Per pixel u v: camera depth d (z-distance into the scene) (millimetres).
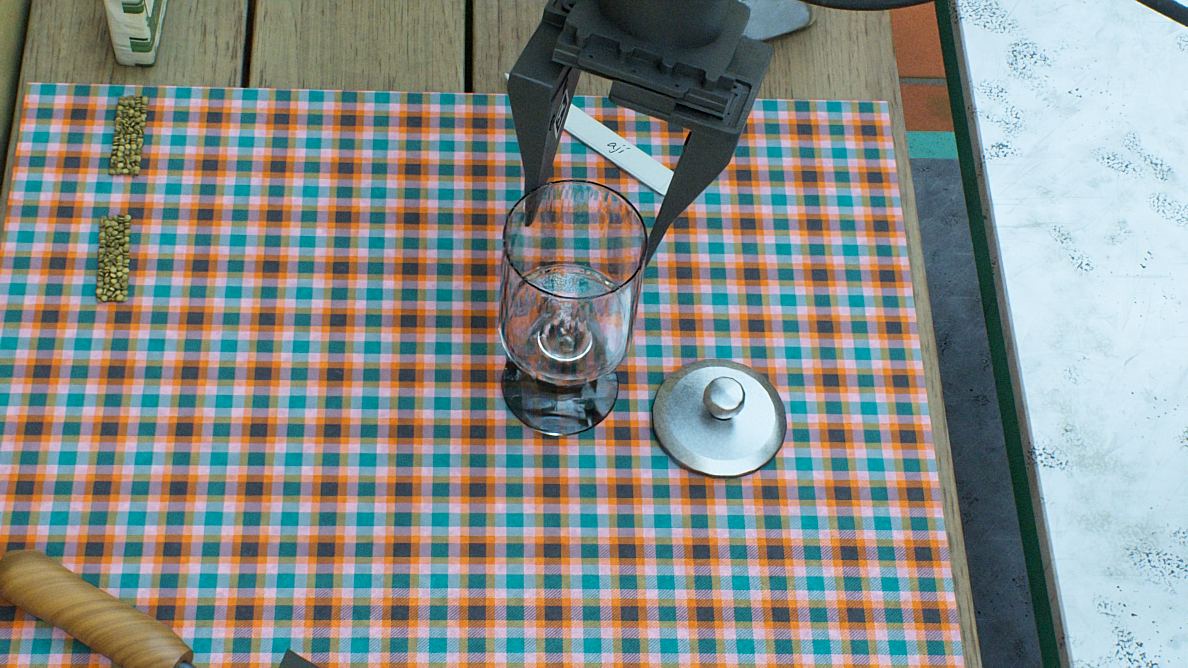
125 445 965
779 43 1132
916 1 743
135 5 1050
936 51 2187
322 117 1080
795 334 1023
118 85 1083
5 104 1082
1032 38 1096
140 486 954
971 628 943
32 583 896
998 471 1539
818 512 968
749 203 1066
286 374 992
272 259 1028
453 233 1044
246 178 1055
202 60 1100
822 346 1020
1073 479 948
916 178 1688
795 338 1021
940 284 1630
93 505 947
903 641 934
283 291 1018
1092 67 1088
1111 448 959
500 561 943
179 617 919
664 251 1046
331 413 981
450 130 1080
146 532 941
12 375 982
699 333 1019
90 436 967
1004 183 1041
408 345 1005
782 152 1086
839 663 926
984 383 1582
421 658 915
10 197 1039
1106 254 1020
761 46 940
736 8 914
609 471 973
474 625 925
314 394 986
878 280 1044
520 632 925
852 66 1125
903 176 1085
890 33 1141
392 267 1030
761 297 1034
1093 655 900
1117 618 911
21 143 1058
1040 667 1453
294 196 1051
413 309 1017
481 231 1046
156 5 1087
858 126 1099
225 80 1093
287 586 930
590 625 929
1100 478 949
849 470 981
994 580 1489
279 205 1047
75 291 1011
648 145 1083
